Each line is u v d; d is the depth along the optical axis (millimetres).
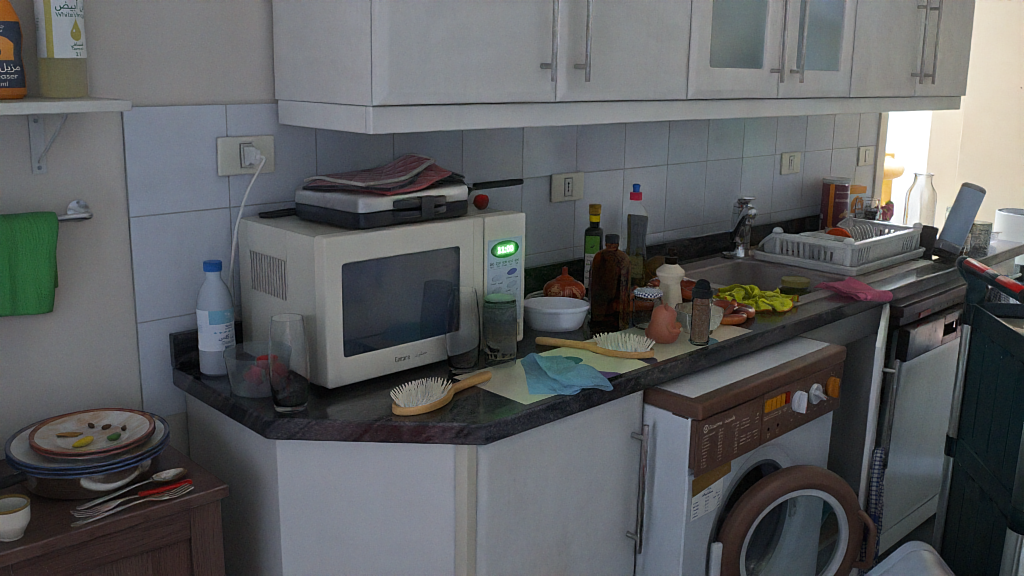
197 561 1560
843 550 2104
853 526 2089
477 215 1904
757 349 2161
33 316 1651
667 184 2847
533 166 2440
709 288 2022
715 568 2000
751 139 3123
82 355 1724
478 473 1633
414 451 1629
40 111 1417
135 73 1702
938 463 3094
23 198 1605
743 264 2938
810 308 2384
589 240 2472
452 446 1627
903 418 2786
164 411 1848
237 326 1906
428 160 1844
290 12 1812
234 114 1843
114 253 1733
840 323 2529
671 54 2194
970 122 4265
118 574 1474
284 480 1640
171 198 1783
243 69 1848
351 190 1769
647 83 2152
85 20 1624
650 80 2157
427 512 1655
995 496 2177
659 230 2859
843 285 2574
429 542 1668
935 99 3307
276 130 1913
